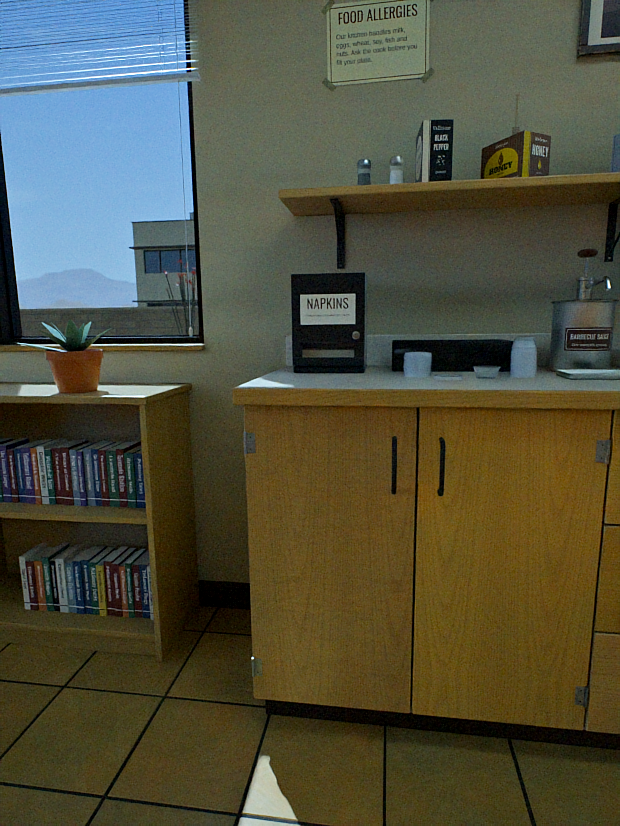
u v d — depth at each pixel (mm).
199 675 1508
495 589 1121
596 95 1432
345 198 1383
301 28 1512
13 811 1090
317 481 1138
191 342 1804
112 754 1232
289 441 1132
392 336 1607
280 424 1128
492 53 1451
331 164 1565
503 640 1139
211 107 1587
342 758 1215
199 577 1875
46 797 1121
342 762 1203
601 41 1397
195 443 1787
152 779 1163
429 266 1574
